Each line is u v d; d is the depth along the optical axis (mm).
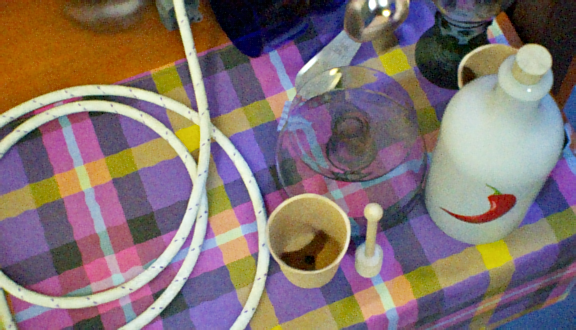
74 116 787
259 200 741
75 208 753
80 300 712
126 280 726
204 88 777
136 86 797
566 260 760
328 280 712
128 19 826
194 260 724
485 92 615
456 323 806
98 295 714
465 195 654
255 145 770
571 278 828
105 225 746
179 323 711
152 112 786
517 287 777
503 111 592
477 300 761
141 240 740
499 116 597
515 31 808
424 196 736
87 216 749
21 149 776
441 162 656
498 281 734
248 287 721
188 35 776
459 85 719
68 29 823
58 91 789
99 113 787
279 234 704
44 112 781
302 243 731
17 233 746
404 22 814
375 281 719
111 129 781
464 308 767
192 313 714
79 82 801
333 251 728
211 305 716
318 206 693
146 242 739
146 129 780
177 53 810
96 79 802
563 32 777
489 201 647
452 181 653
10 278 730
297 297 716
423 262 723
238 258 731
